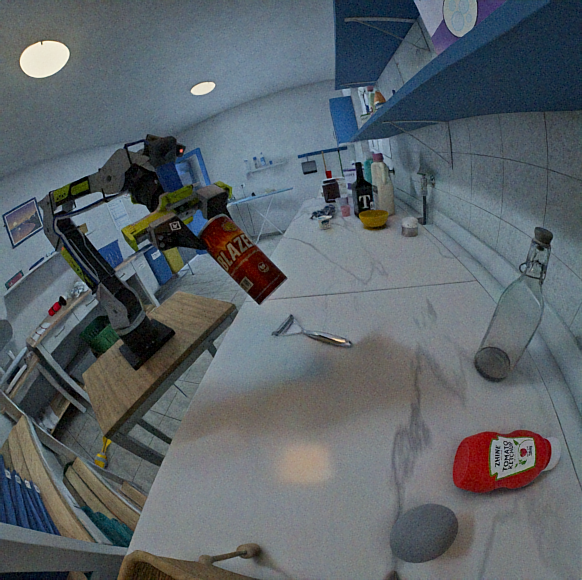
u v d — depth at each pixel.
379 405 0.260
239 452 0.245
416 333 0.345
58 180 1.373
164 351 0.445
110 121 1.436
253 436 0.264
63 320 1.196
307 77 2.162
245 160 3.373
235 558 0.111
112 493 0.386
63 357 1.498
